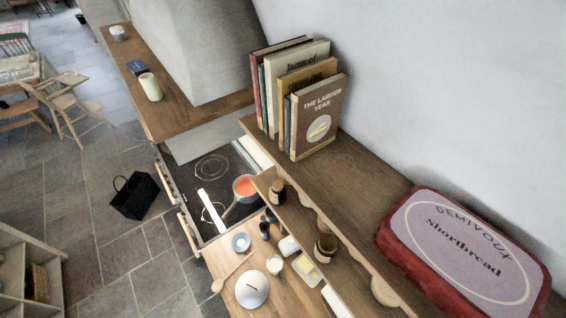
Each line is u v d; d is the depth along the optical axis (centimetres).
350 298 75.2
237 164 181.9
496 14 35.5
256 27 89.0
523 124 38.6
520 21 33.7
